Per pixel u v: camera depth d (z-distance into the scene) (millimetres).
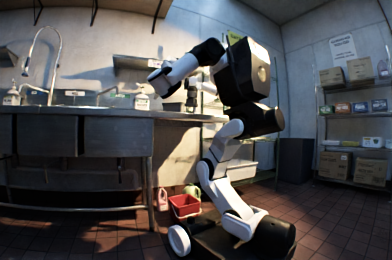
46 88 1040
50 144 687
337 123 1881
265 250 557
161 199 1349
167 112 960
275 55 2585
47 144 677
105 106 1333
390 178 1075
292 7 2105
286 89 2708
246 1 2198
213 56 656
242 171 1627
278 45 2663
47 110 623
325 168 1744
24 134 596
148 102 1393
